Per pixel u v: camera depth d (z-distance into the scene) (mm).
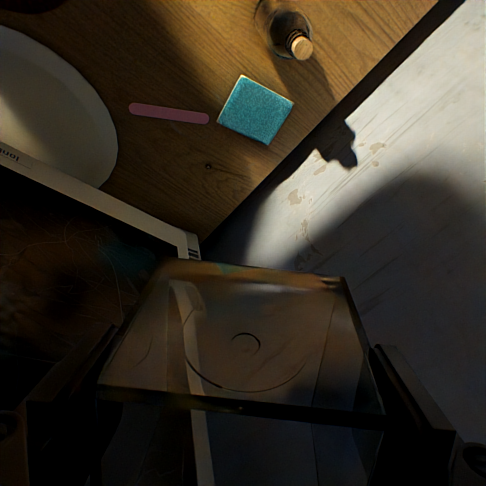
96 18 350
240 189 511
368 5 388
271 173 556
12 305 235
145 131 431
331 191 450
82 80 375
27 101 367
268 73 415
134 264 335
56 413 83
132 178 468
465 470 76
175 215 518
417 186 367
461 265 308
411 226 355
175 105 418
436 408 90
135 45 371
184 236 420
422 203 356
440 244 327
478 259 300
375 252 372
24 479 65
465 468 76
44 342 234
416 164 377
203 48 385
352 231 404
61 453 85
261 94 412
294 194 498
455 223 325
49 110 377
